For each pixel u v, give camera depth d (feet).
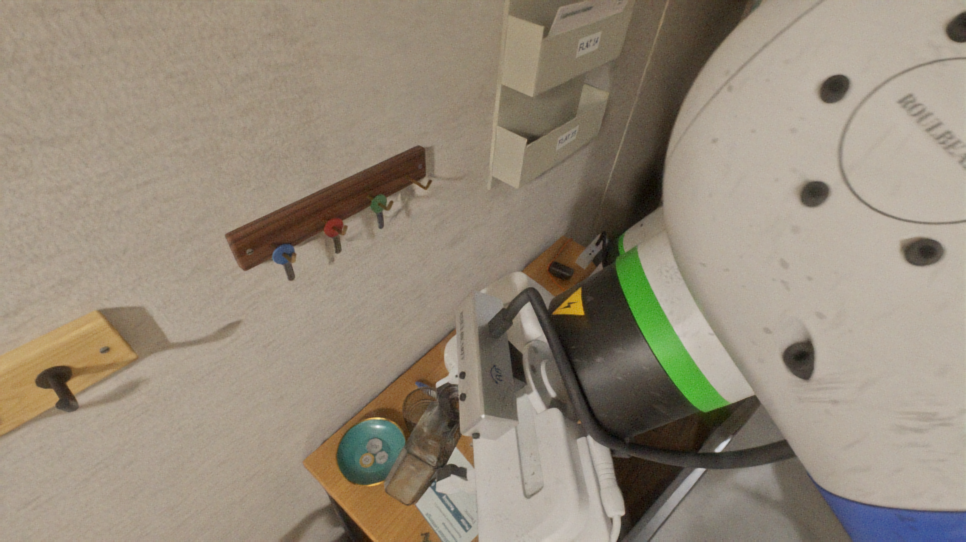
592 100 2.798
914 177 0.238
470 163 2.264
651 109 4.293
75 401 1.079
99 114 0.986
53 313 1.111
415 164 1.857
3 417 1.093
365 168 1.704
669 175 0.376
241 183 1.334
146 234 1.192
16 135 0.898
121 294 1.219
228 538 2.233
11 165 0.915
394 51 1.536
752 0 5.159
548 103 2.544
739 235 0.311
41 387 1.121
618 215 5.427
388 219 1.969
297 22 1.227
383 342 2.474
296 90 1.324
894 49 0.245
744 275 0.318
